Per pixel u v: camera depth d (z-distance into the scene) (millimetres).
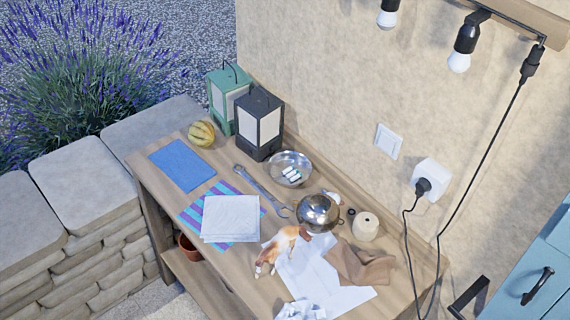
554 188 1013
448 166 1218
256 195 1585
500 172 1102
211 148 1735
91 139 2067
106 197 1859
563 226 886
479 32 917
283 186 1605
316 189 1623
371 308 1342
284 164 1678
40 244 1714
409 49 1143
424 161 1244
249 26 1631
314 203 1554
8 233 1738
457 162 1189
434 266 1409
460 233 1296
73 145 2040
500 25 940
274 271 1400
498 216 1166
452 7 1003
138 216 1957
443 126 1171
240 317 1908
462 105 1098
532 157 1020
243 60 1766
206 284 1999
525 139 1013
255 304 1339
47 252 1737
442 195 1263
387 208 1499
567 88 896
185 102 2250
